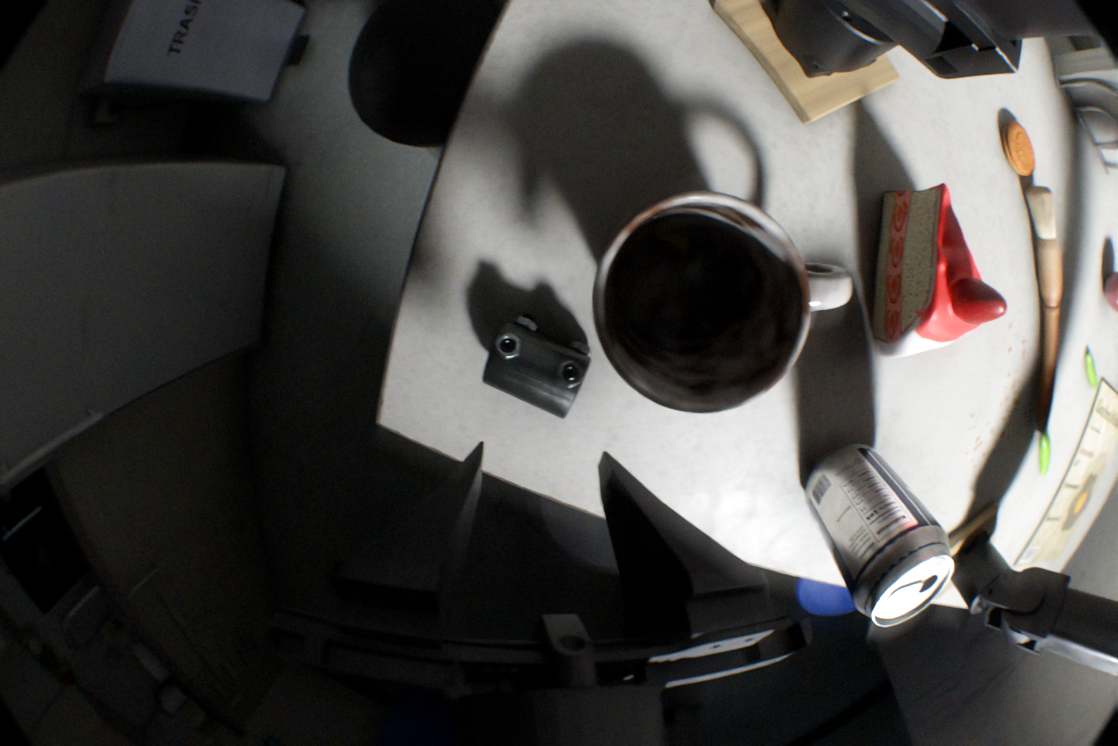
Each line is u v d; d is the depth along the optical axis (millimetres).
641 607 124
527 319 231
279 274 1060
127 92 403
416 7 379
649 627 116
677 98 182
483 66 188
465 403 267
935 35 53
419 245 234
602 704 70
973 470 224
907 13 53
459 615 1489
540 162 207
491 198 218
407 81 428
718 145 188
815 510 221
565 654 79
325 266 1029
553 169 207
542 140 202
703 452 255
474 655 85
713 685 1493
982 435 212
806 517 262
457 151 210
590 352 236
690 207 141
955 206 163
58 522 403
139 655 790
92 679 518
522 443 272
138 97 516
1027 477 212
